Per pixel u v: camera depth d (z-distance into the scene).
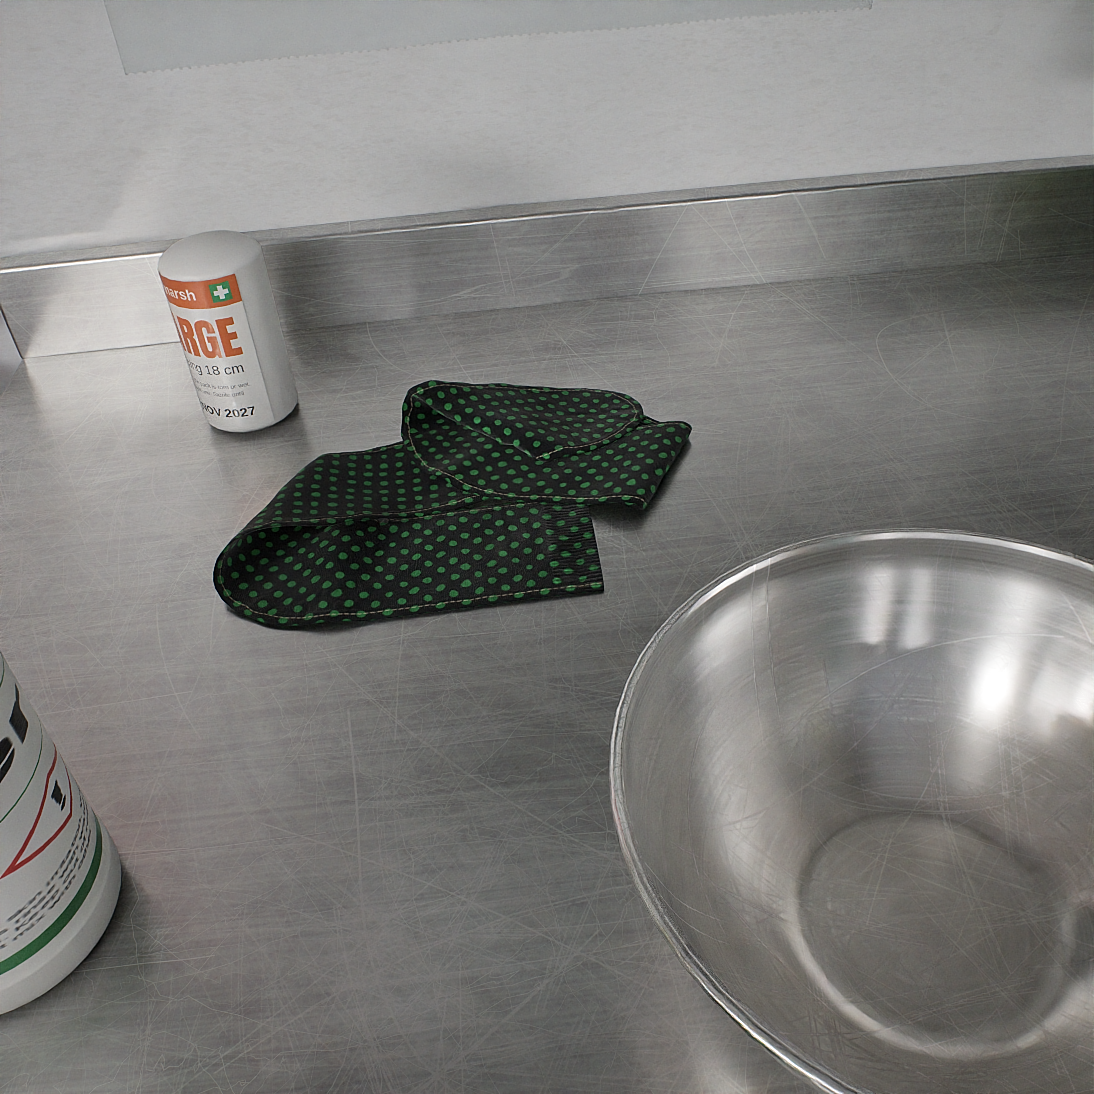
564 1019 0.305
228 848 0.357
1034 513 0.469
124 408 0.588
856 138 0.625
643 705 0.307
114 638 0.442
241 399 0.541
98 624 0.449
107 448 0.557
